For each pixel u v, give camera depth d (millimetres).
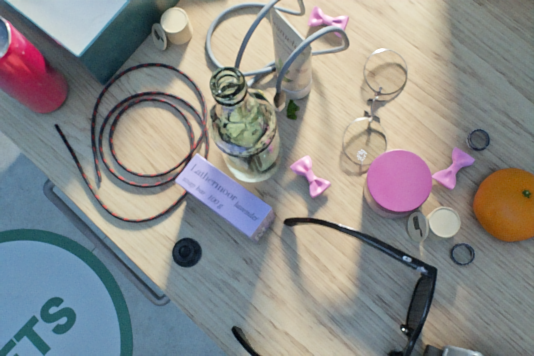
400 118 605
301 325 567
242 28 643
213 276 585
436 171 590
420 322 516
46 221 1530
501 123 595
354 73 621
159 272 590
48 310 1476
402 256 531
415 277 568
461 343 551
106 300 1470
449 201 582
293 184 599
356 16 635
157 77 638
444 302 561
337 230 548
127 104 630
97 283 1482
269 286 578
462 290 562
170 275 588
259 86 626
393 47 624
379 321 562
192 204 603
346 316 565
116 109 634
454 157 583
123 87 639
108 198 612
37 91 586
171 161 615
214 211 552
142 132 625
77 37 653
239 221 534
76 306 1473
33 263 1507
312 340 563
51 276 1495
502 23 620
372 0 638
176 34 622
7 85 555
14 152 1581
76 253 1504
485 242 570
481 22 622
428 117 603
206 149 611
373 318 563
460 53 616
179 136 621
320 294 572
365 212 586
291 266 580
